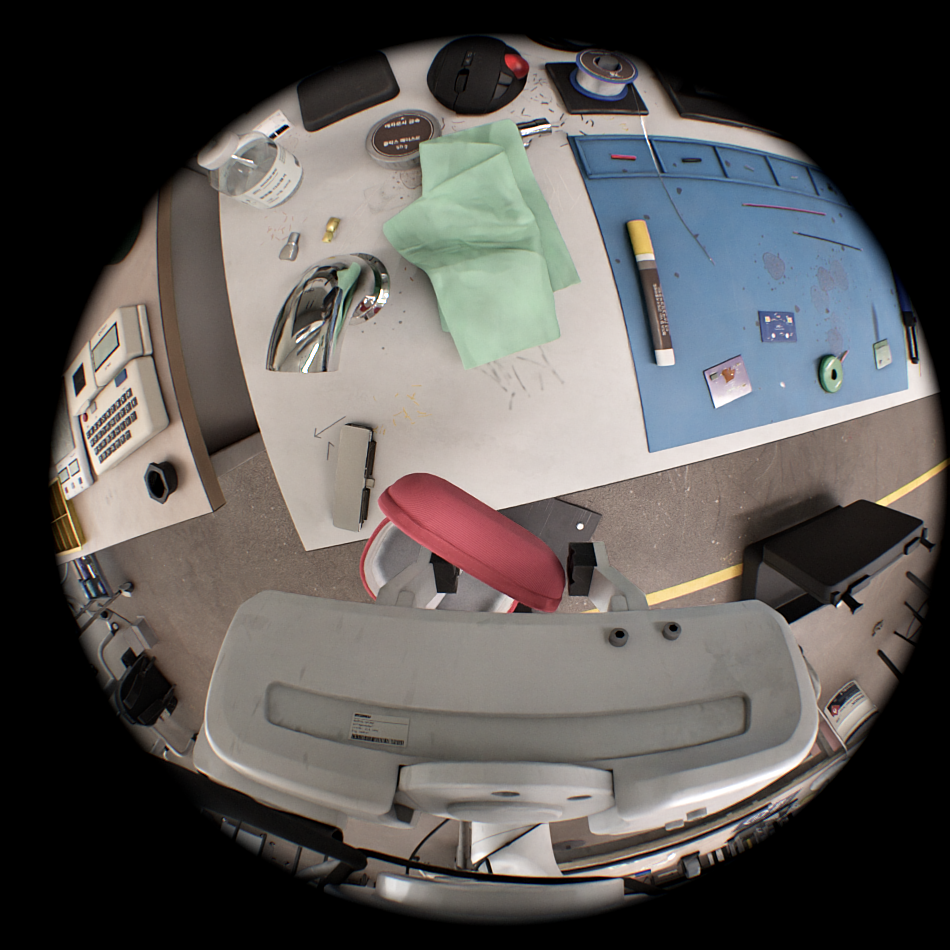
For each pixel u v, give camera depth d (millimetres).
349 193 269
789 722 75
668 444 343
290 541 1217
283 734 84
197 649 1417
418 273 298
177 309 379
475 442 344
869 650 1570
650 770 74
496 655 113
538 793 70
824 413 334
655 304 290
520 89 226
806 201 252
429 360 321
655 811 64
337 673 105
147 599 1335
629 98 223
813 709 76
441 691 103
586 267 297
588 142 253
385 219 280
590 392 331
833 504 1207
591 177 262
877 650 1590
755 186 255
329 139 245
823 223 258
